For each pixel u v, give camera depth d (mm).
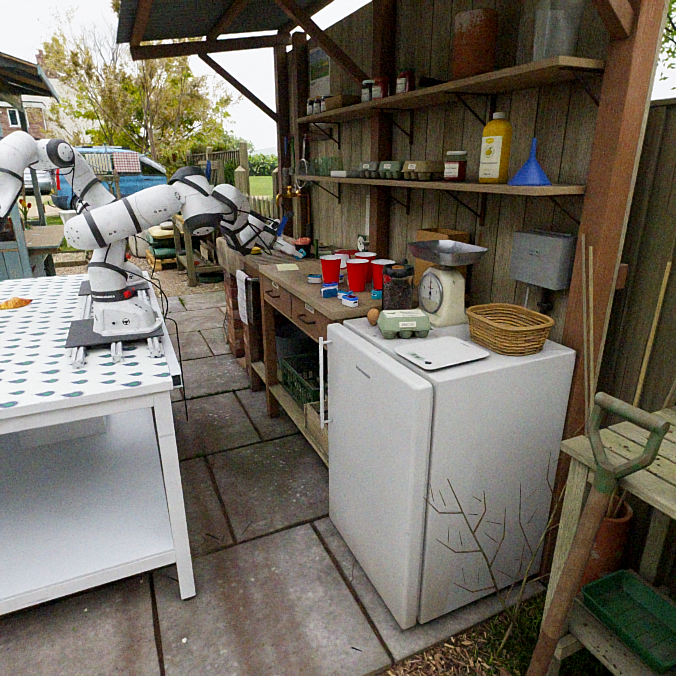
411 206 2190
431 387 1202
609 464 953
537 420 1409
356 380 1490
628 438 1081
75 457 1989
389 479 1380
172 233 6517
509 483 1442
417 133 2072
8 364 1460
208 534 1884
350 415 1570
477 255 1514
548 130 1472
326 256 2026
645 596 1254
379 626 1506
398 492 1341
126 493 1768
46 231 3912
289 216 1974
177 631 1494
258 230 1886
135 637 1475
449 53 1822
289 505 2043
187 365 3474
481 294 1848
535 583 1655
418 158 2091
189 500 2076
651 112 1297
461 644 1461
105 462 1954
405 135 2155
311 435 2176
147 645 1450
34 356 1520
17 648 1443
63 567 1444
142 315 1618
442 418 1247
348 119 2525
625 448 1038
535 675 1052
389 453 1357
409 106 1970
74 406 1260
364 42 2358
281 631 1492
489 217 1752
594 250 1303
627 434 1092
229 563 1747
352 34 2452
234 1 2491
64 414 1264
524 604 1572
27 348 1587
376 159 2265
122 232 1504
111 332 1593
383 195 2322
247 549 1810
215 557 1774
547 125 1472
